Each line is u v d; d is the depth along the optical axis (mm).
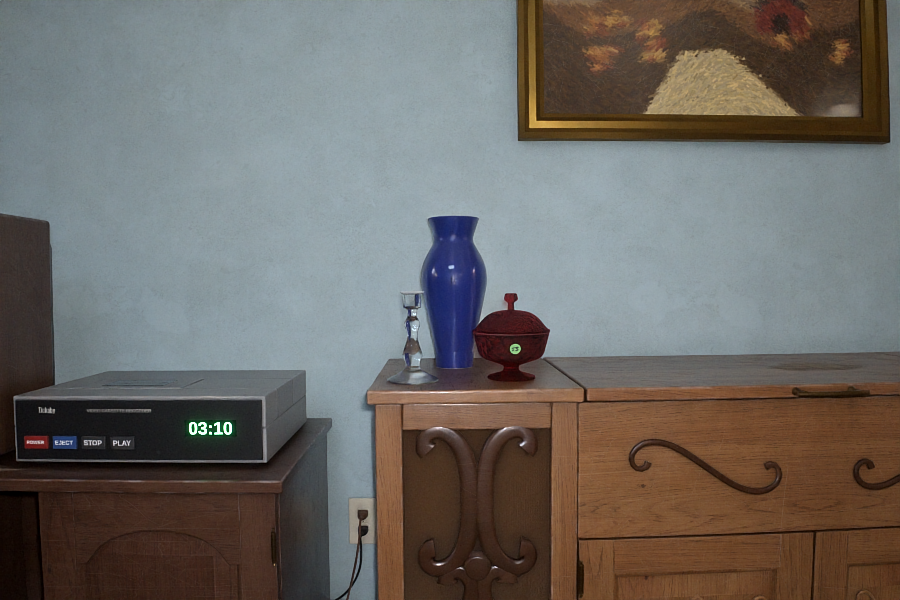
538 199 1550
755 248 1561
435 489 1093
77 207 1532
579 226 1553
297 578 1187
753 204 1558
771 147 1555
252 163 1537
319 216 1542
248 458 1099
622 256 1556
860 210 1563
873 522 1093
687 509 1087
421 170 1543
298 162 1538
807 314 1567
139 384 1218
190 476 1051
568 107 1533
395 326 1551
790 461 1088
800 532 1093
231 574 1053
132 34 1524
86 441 1089
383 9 1533
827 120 1534
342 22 1532
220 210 1538
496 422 1078
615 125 1515
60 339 1539
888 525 1094
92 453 1095
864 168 1560
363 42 1534
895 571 1102
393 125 1540
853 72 1542
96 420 1093
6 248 1140
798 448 1087
